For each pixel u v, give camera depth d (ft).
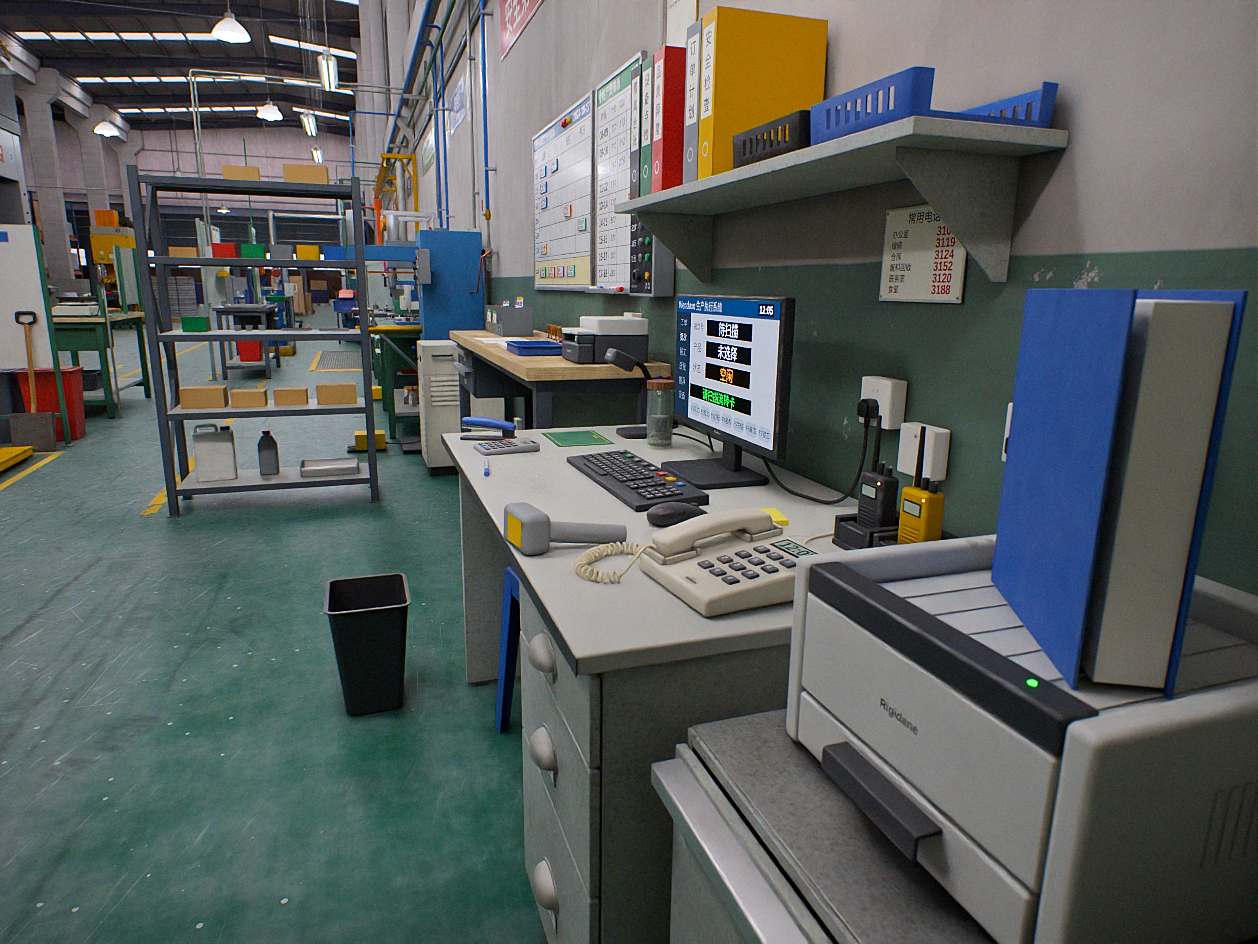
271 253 12.990
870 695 2.294
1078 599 1.956
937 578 2.725
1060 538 2.095
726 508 4.778
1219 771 1.722
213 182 12.013
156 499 13.855
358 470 13.953
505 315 11.643
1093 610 1.989
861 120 3.532
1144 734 1.617
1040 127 3.443
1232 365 1.743
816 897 2.089
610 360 6.755
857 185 4.773
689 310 5.867
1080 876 1.650
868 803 2.179
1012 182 3.703
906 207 4.449
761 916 2.122
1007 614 2.428
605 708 2.984
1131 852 1.682
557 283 11.915
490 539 7.280
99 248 65.623
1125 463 1.856
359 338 13.183
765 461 5.195
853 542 3.949
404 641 6.953
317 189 12.495
